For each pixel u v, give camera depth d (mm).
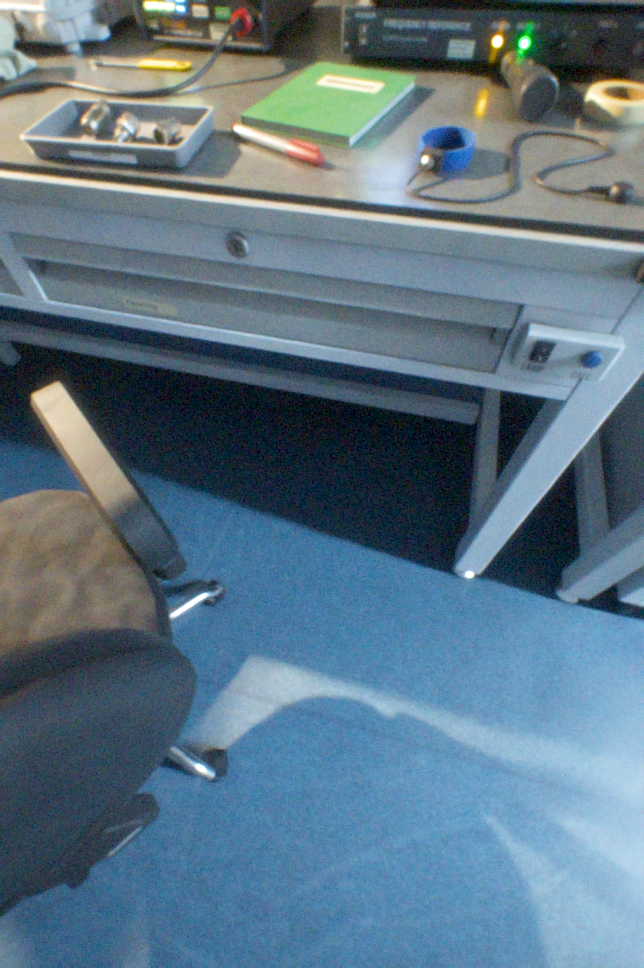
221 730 942
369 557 1148
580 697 964
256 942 768
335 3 857
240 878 814
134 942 771
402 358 602
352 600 1088
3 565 688
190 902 797
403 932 771
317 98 563
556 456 675
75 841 409
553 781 884
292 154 493
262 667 1009
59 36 699
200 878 815
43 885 483
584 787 878
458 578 1113
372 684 985
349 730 938
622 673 988
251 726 945
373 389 1235
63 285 652
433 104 577
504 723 940
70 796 302
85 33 717
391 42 629
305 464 1310
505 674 991
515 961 750
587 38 584
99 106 532
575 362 513
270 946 765
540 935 766
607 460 1147
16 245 611
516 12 580
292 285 550
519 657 1010
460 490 1252
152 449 1350
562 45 585
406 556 1148
